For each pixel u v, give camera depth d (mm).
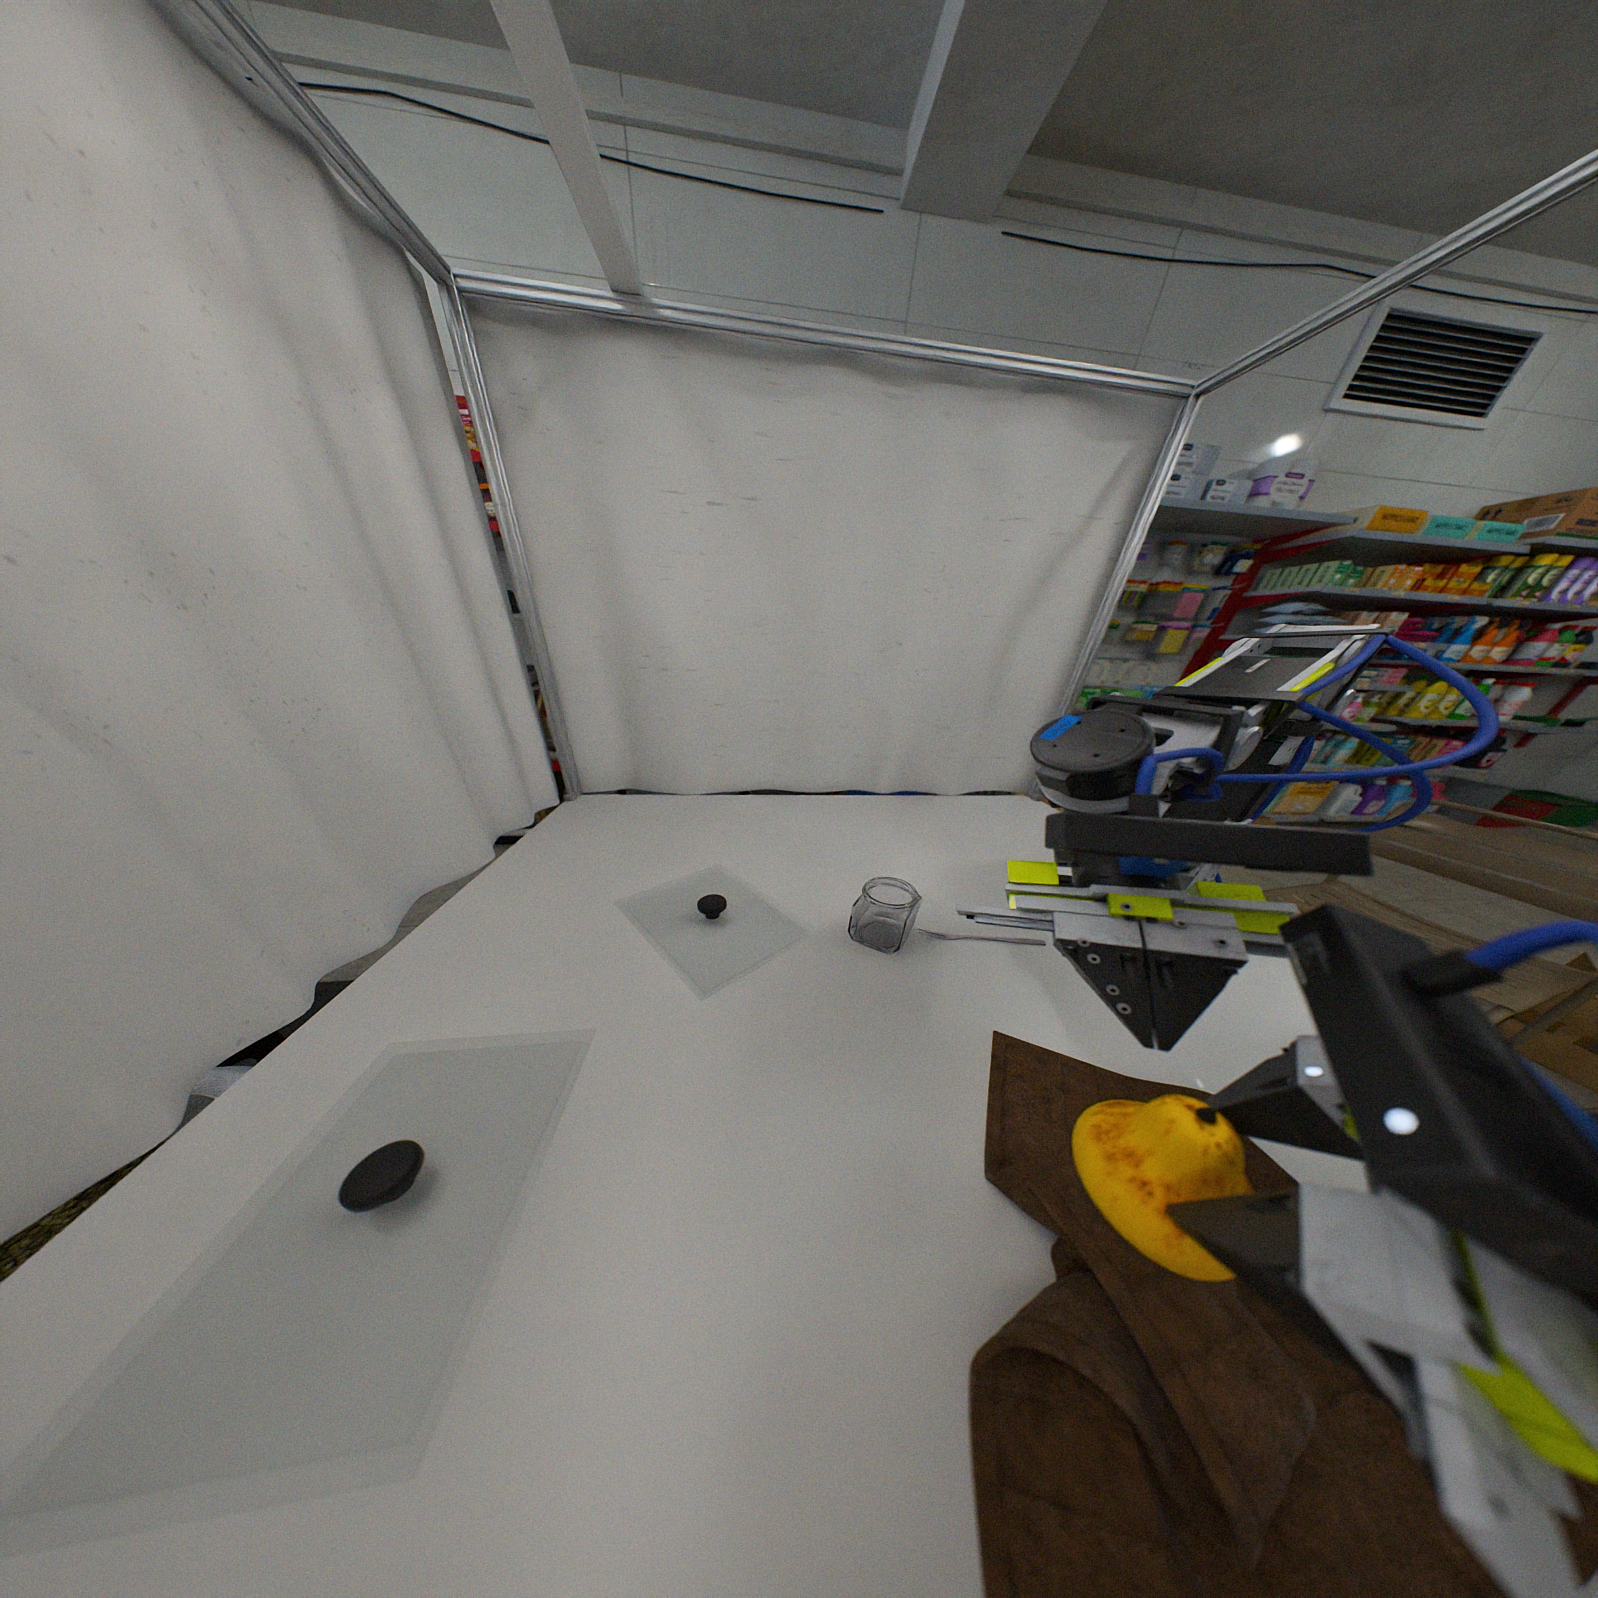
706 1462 176
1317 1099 180
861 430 636
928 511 698
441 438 523
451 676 563
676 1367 199
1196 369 1616
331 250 385
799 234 1348
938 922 529
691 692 798
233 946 317
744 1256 235
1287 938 176
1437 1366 102
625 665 778
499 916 499
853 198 1321
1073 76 1127
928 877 630
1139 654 2194
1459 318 1598
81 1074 241
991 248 1403
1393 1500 174
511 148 1213
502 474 597
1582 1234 80
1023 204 1360
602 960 441
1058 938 253
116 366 266
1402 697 2157
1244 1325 203
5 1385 185
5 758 223
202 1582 150
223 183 312
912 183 1264
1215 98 1156
